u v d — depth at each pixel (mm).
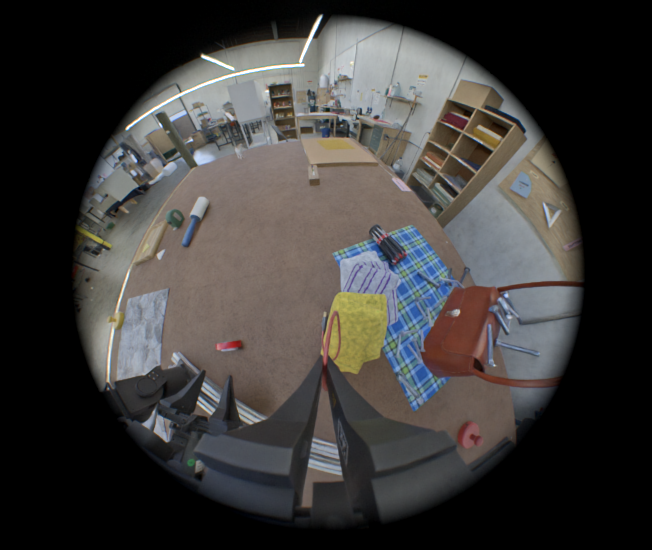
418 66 745
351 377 227
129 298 252
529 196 507
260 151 704
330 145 680
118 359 159
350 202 443
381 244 329
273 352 243
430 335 250
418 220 424
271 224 388
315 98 5461
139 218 1819
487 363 126
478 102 432
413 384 214
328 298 296
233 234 371
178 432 69
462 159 886
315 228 383
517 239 721
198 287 292
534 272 596
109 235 1644
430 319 260
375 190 489
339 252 345
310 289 304
